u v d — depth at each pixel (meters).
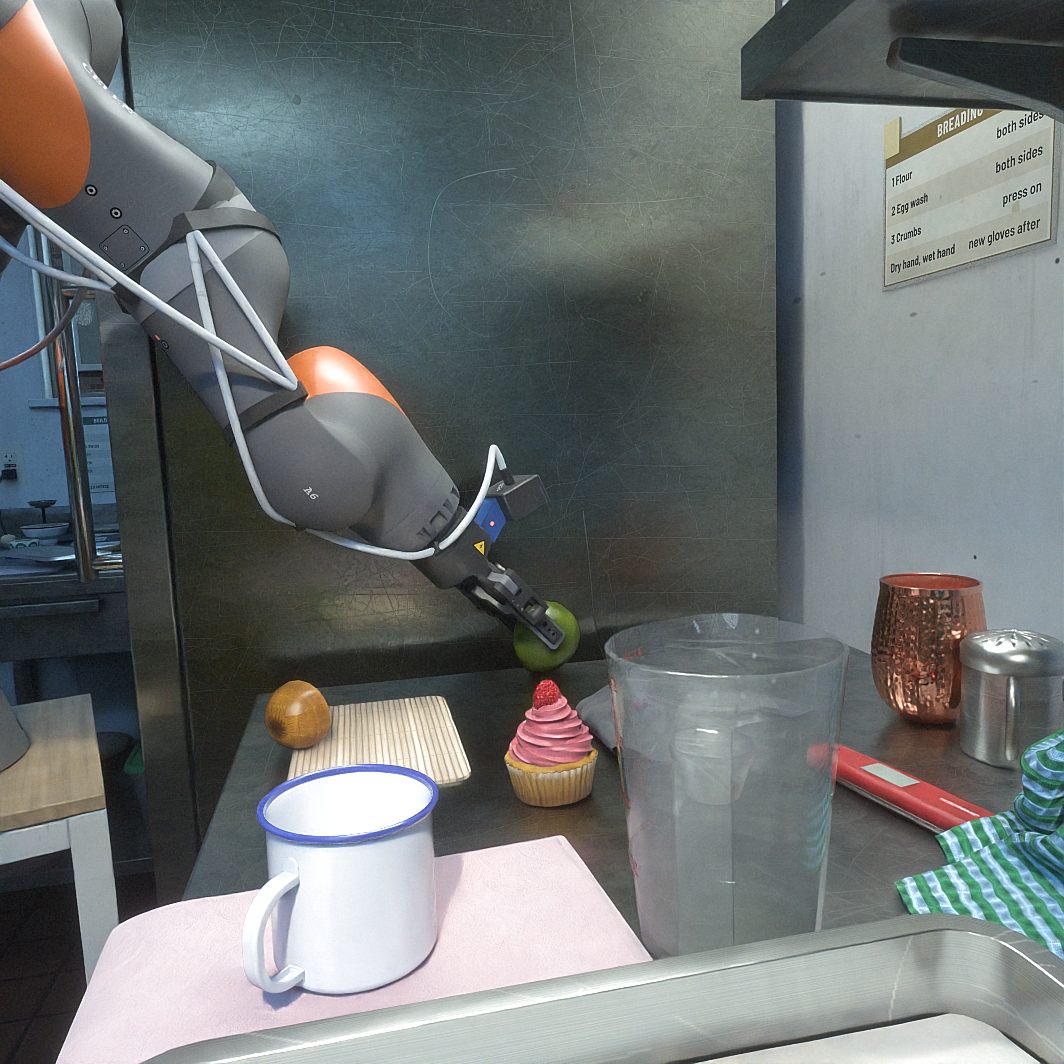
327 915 0.375
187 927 0.440
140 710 0.927
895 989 0.311
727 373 1.021
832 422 0.995
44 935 2.022
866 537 0.944
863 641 0.963
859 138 0.908
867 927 0.316
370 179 0.910
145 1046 0.351
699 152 0.983
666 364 1.004
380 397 0.752
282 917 0.386
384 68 0.900
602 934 0.422
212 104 0.869
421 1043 0.274
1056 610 0.692
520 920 0.437
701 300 1.004
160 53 0.854
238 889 0.485
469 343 0.952
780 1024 0.301
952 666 0.661
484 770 0.641
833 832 0.523
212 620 0.928
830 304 0.983
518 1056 0.281
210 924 0.444
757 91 0.588
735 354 1.021
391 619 0.969
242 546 0.926
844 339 0.960
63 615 1.774
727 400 1.025
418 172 0.920
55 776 0.827
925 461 0.838
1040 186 0.678
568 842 0.522
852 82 0.589
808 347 1.036
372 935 0.380
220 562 0.923
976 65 0.523
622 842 0.521
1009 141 0.705
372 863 0.376
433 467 0.791
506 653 1.003
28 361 2.347
